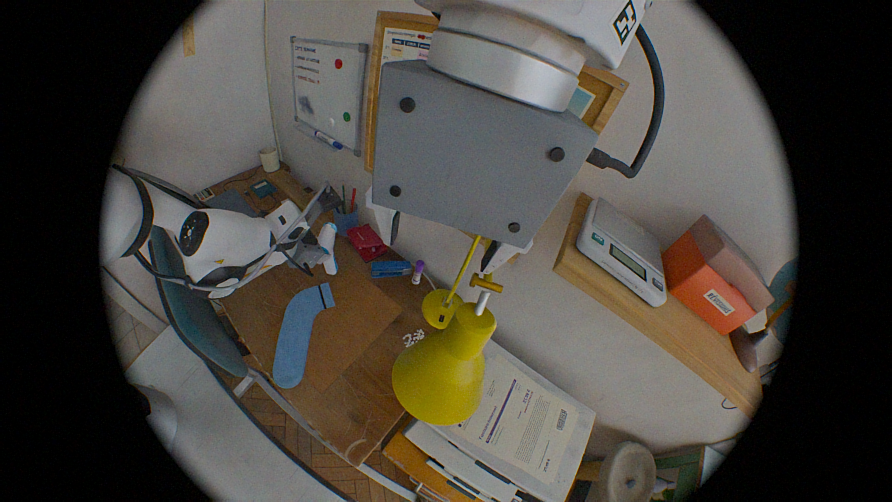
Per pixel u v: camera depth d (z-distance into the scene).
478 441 0.422
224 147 0.693
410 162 0.099
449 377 0.227
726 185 0.208
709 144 0.202
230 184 0.743
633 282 0.202
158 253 0.290
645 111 0.237
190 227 0.225
